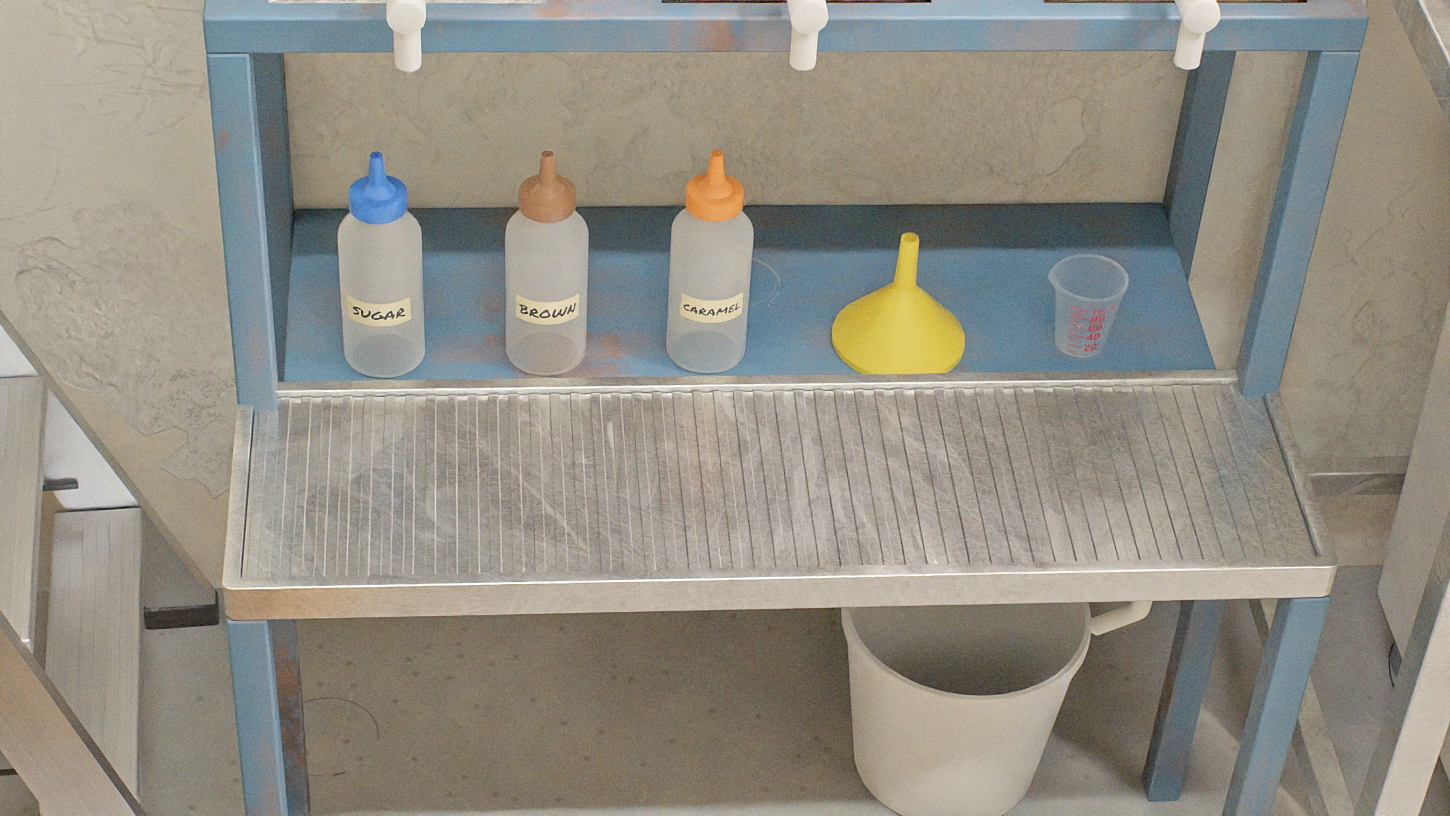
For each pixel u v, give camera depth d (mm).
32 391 2333
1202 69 2301
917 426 2141
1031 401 2170
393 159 2339
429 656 2608
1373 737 2591
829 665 2626
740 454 2104
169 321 2437
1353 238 2481
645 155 2357
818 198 2403
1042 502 2079
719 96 2322
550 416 2126
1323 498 2700
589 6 1910
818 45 1929
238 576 1970
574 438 2107
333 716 2544
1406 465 2600
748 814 2481
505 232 2345
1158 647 2666
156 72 2261
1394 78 2365
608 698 2579
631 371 2216
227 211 1985
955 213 2398
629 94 2313
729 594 2004
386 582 1973
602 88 2307
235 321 2054
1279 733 2157
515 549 2012
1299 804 2523
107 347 2451
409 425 2108
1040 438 2137
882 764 2453
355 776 2491
